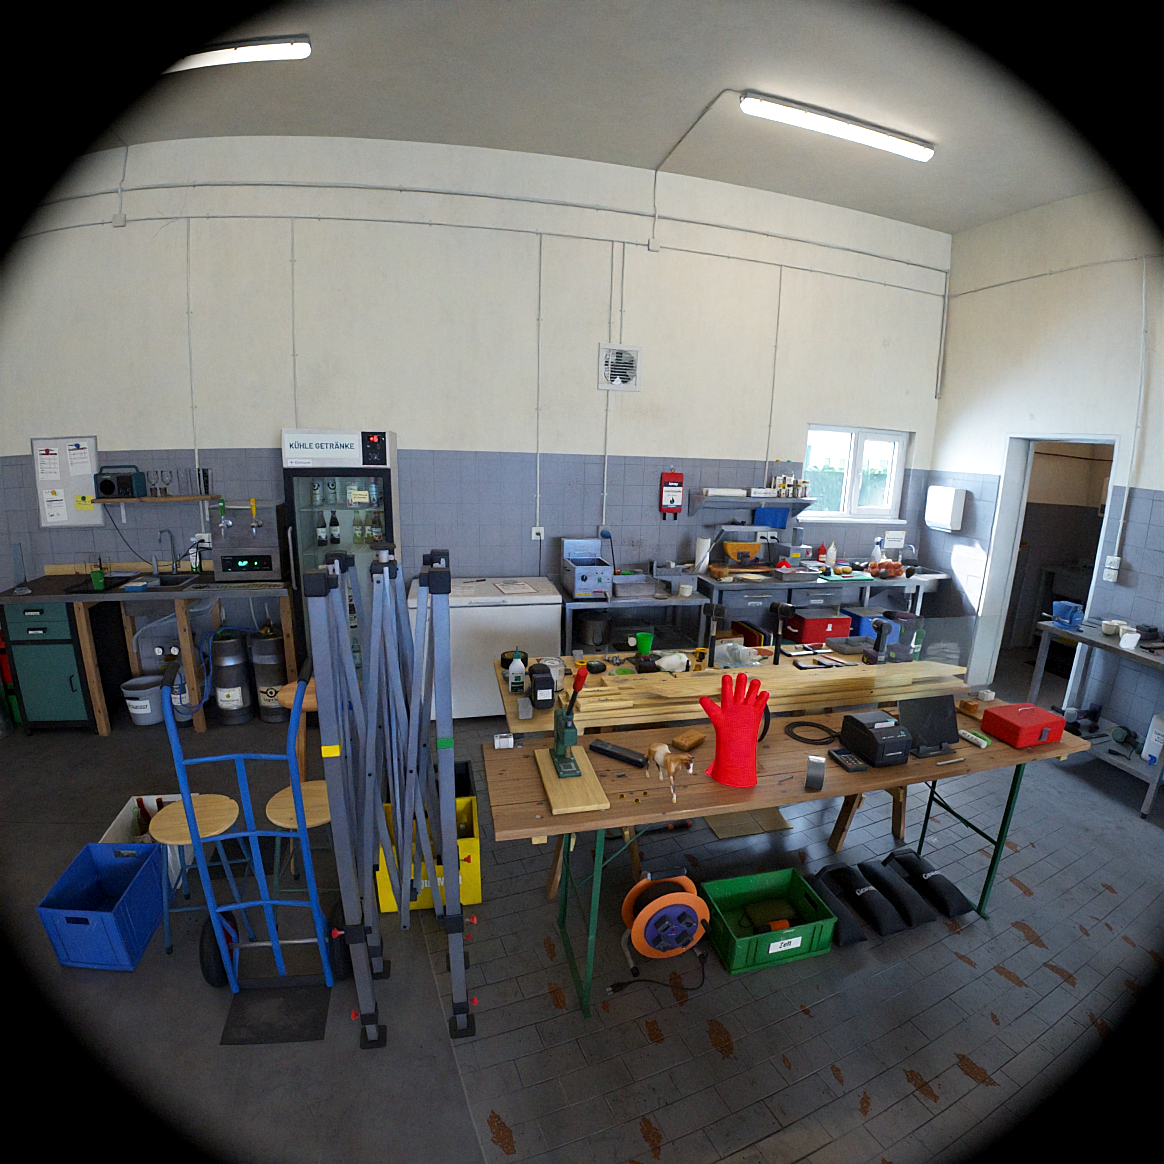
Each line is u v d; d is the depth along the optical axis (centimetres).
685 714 218.2
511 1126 141.7
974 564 456.0
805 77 264.8
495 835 150.1
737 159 362.9
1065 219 347.5
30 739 319.9
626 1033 172.1
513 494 420.0
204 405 358.2
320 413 377.0
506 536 426.2
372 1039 163.7
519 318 391.7
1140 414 319.1
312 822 196.8
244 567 348.2
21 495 340.7
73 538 356.1
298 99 288.1
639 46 250.8
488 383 397.5
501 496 418.3
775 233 413.9
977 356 439.9
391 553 347.6
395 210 356.4
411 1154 131.5
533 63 267.0
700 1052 165.6
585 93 294.6
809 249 425.7
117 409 345.0
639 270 401.8
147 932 189.5
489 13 225.9
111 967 173.1
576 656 269.2
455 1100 148.0
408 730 144.4
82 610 314.7
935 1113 140.1
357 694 139.2
